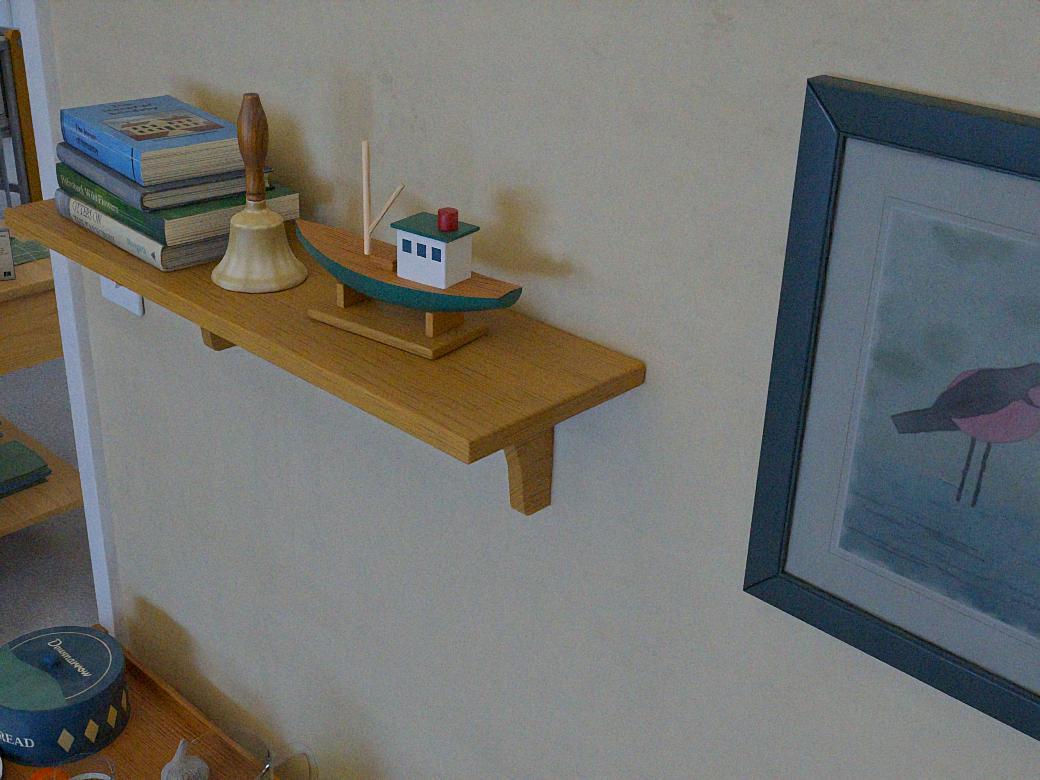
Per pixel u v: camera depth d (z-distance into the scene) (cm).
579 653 114.9
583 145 96.8
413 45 106.6
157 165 111.2
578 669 115.7
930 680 86.4
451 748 134.2
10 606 301.6
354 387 93.8
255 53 122.2
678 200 92.0
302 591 146.2
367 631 139.0
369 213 101.2
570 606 113.8
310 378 97.4
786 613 96.5
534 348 100.4
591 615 112.2
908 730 91.7
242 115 105.4
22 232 125.3
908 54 76.7
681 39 87.8
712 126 88.1
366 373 95.4
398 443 124.7
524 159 101.5
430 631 130.5
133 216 113.4
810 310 84.2
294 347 99.2
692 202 91.2
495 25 99.5
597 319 101.1
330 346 99.6
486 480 116.9
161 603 173.8
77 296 162.0
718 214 89.9
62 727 155.6
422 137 109.2
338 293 103.5
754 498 92.4
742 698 102.3
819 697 96.6
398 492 127.2
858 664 93.1
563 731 119.9
